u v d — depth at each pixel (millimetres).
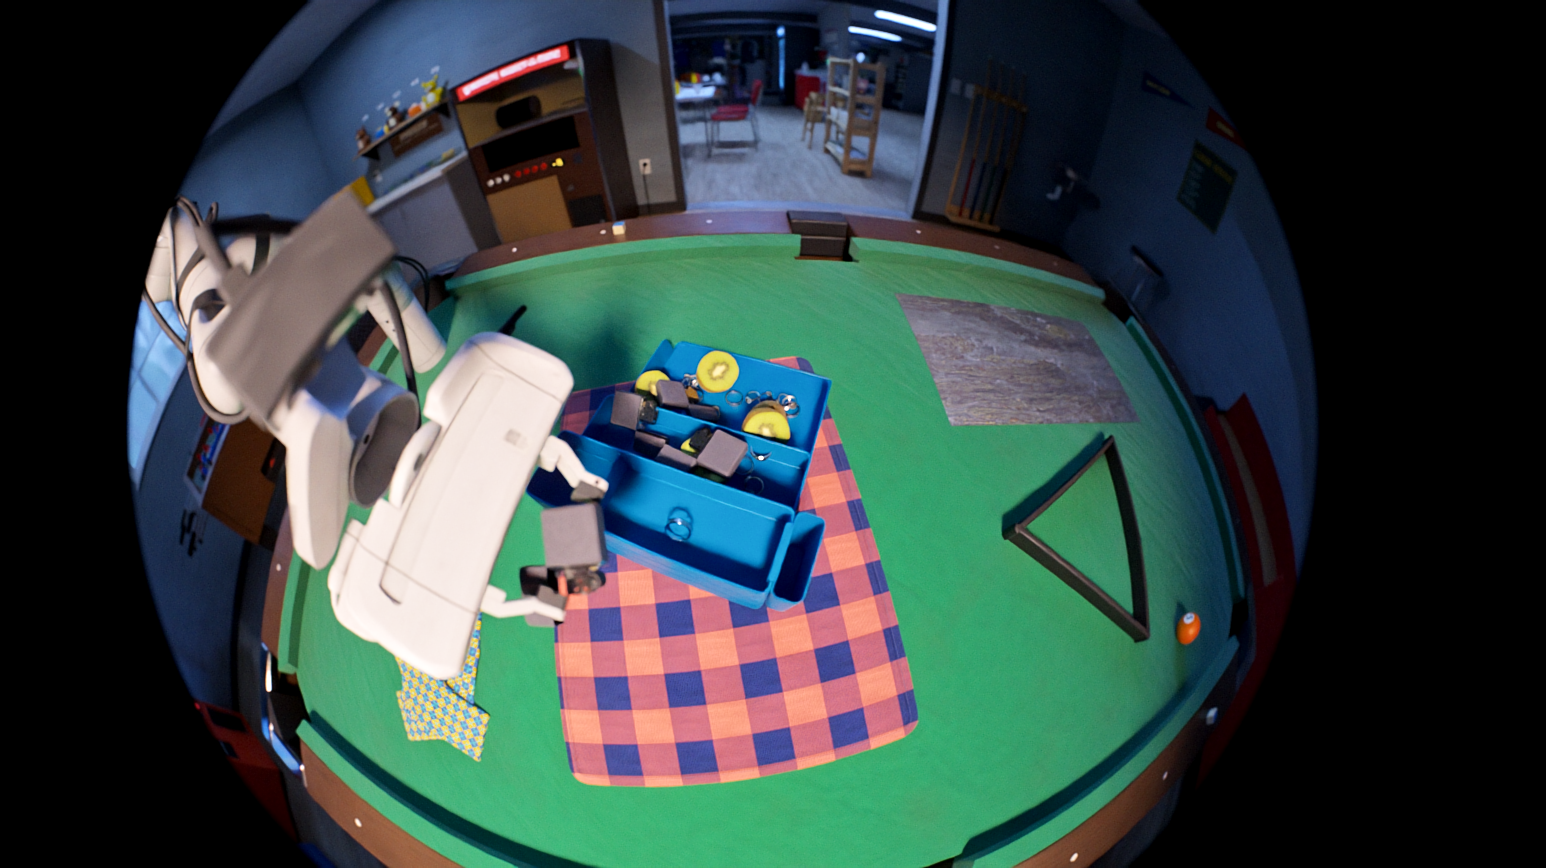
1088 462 381
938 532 388
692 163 3247
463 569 146
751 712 295
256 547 1008
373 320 1756
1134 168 1014
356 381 97
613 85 1561
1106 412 462
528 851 178
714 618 352
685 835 216
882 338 567
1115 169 1225
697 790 249
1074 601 305
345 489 116
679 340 580
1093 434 440
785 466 393
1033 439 446
